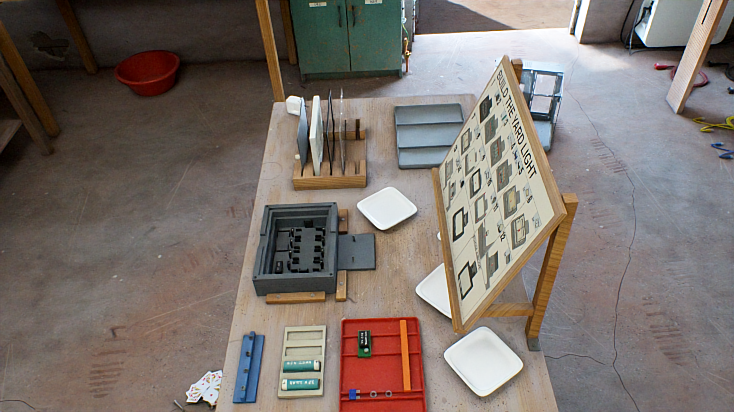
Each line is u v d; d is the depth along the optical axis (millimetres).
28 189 2771
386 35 3113
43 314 2228
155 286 2301
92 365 2053
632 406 1850
